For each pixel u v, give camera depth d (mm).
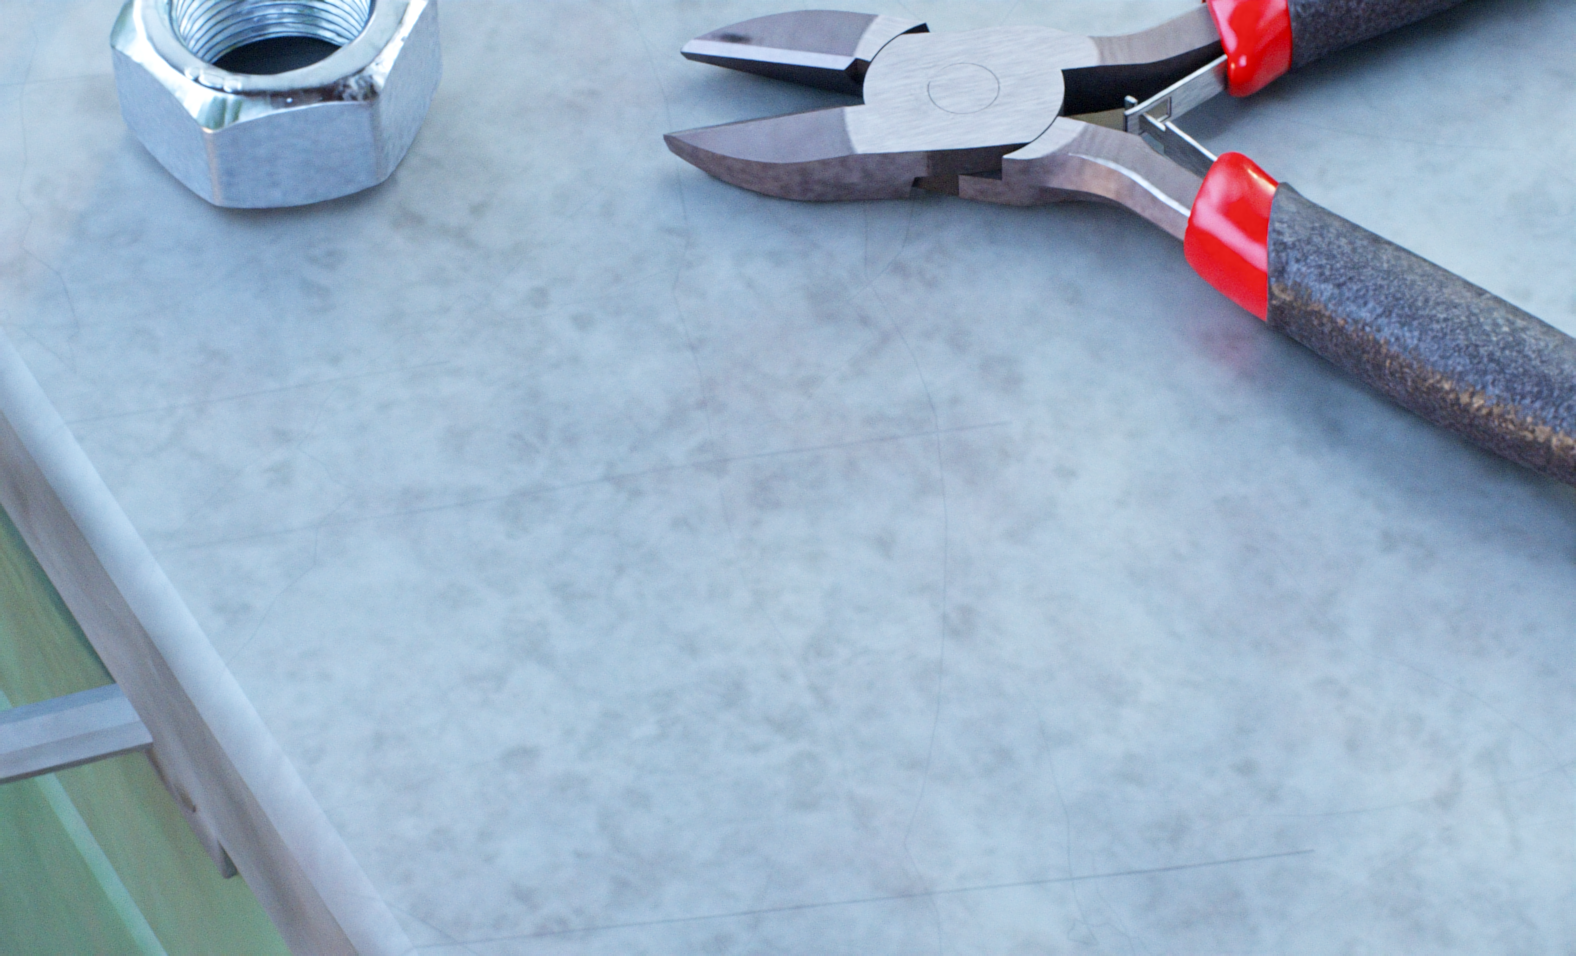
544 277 500
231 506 480
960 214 506
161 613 474
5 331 495
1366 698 464
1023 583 473
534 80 518
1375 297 481
